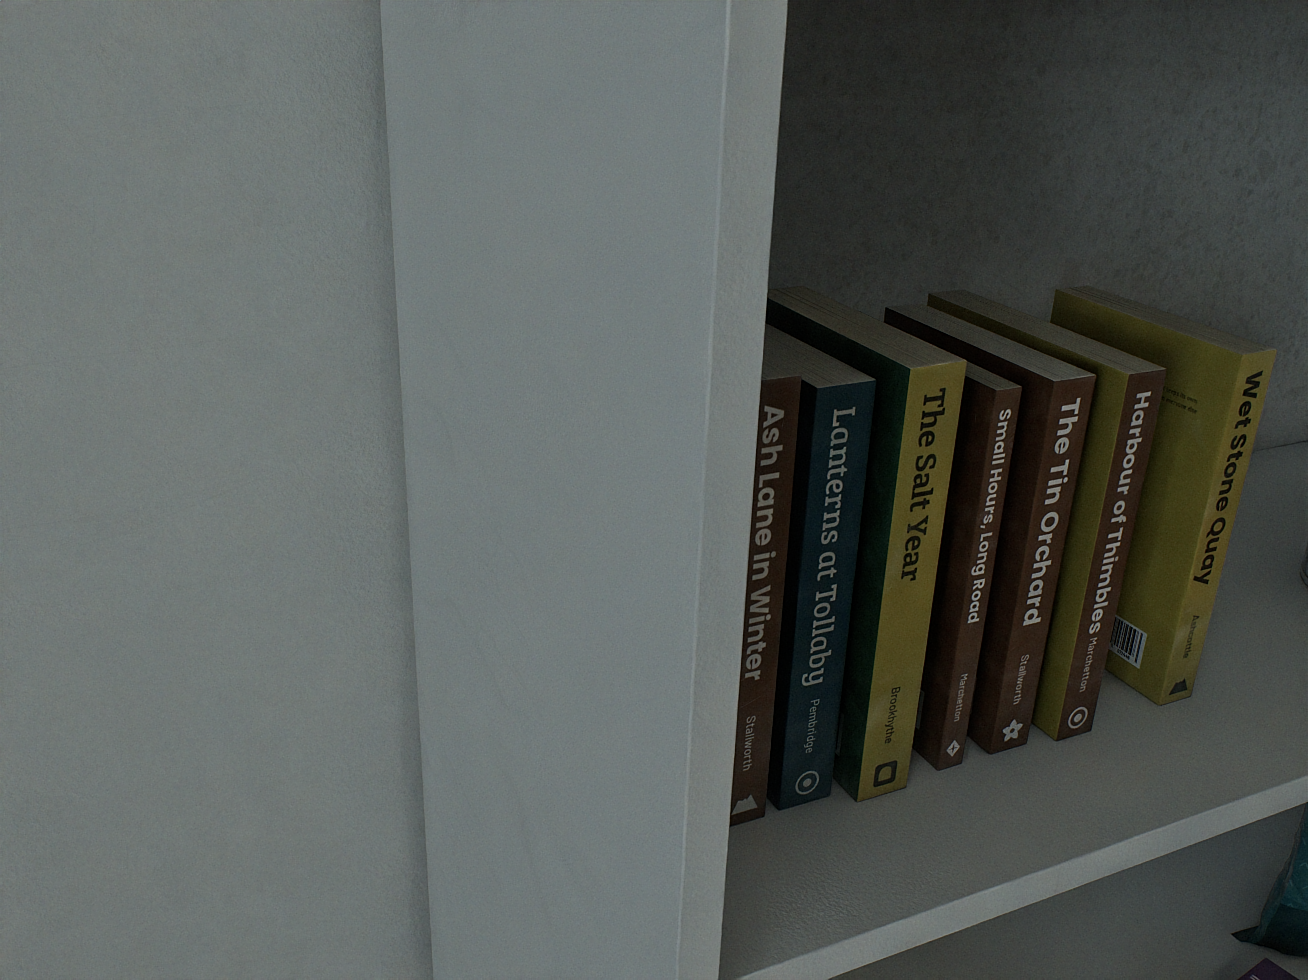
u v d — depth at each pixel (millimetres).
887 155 659
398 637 683
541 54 374
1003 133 687
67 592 593
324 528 638
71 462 571
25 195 521
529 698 487
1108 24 689
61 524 580
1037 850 486
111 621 608
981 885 467
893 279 692
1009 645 520
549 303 400
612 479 374
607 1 327
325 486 630
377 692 690
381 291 603
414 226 537
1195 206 773
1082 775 532
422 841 744
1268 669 616
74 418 564
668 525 342
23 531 573
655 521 350
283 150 559
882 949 450
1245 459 539
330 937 742
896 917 450
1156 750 550
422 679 661
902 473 450
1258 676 610
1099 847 489
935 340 533
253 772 676
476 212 455
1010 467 502
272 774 681
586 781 439
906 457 448
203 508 606
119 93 522
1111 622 538
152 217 546
